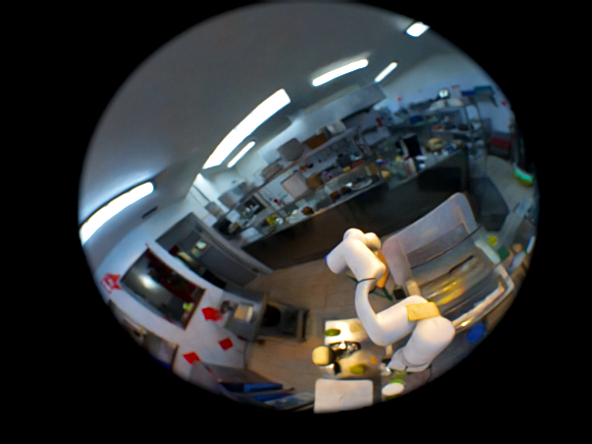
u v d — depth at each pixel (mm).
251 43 195
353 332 394
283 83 737
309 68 638
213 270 1912
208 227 1765
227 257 2010
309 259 2038
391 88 2693
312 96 2091
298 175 1371
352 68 1208
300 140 2390
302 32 200
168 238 2525
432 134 2199
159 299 1255
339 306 1155
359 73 1464
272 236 1772
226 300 1098
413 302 138
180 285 1012
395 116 3853
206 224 1736
